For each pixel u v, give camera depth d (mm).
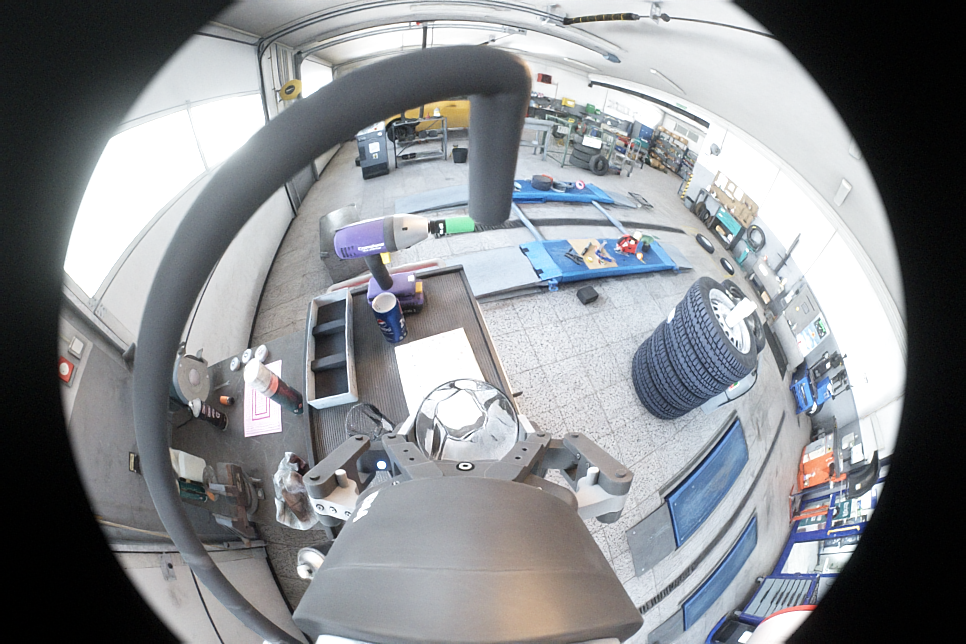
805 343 1392
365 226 406
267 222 1857
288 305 1825
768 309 2668
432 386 529
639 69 1846
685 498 1134
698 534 946
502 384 543
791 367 1732
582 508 76
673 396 1255
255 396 583
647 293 2152
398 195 2789
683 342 1110
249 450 489
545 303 1958
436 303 646
